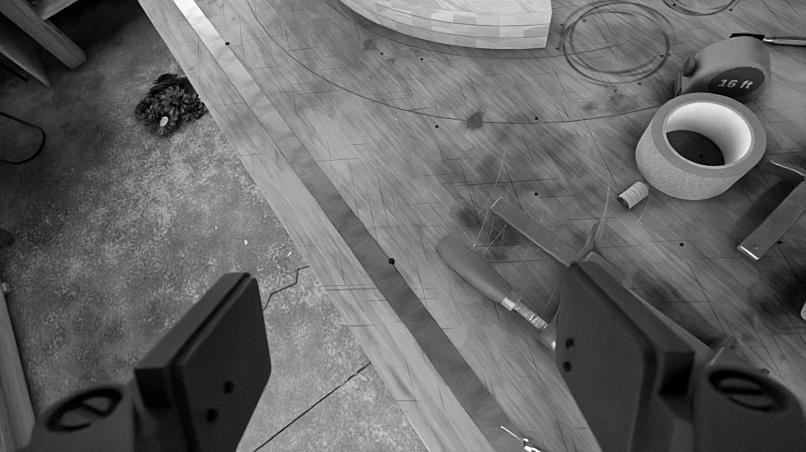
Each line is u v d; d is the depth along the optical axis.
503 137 0.511
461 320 0.435
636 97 0.502
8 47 1.872
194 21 0.686
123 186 1.702
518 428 0.389
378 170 0.521
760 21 0.515
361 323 0.450
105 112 1.885
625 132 0.487
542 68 0.541
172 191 1.652
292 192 0.529
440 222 0.481
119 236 1.609
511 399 0.399
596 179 0.471
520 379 0.405
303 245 0.498
